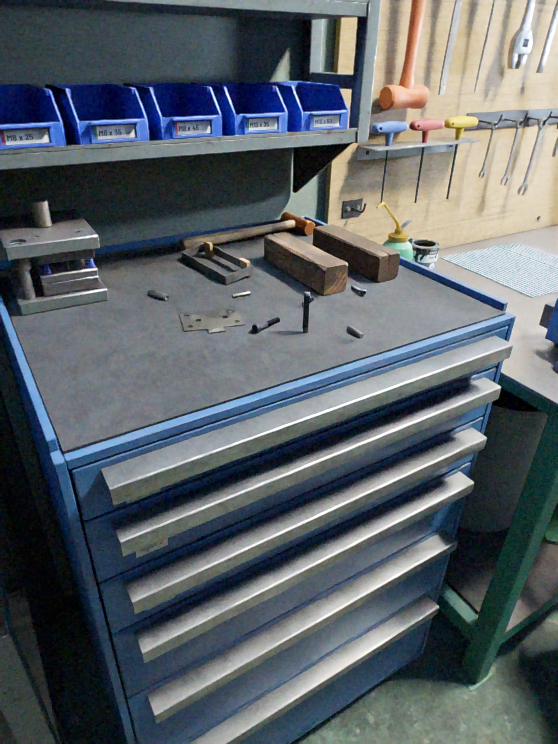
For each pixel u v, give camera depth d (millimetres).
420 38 1184
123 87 832
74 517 561
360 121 991
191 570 659
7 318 758
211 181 1108
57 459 526
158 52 946
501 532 1519
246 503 646
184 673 804
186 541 671
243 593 749
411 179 1358
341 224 1306
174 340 736
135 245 1068
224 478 653
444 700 1287
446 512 1024
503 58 1336
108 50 905
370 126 1221
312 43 1050
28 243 753
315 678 1004
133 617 684
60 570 1372
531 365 974
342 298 872
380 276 926
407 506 899
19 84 833
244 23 1000
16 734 704
